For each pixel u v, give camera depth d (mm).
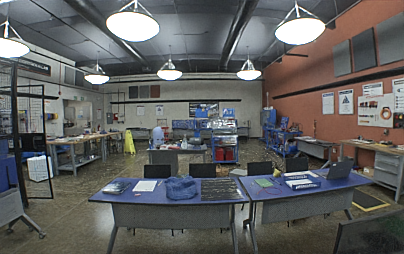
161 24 4537
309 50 5243
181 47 6404
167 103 9833
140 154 6279
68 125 8606
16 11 2852
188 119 9947
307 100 5605
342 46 3712
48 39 4440
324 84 4644
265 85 9672
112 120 9655
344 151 3886
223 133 4914
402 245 443
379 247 442
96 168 4361
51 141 3654
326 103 4596
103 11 3557
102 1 3189
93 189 3028
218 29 4983
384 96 2725
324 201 1599
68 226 1828
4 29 3378
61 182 3200
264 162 2462
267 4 3592
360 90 3340
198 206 1522
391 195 2285
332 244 1527
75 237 1652
